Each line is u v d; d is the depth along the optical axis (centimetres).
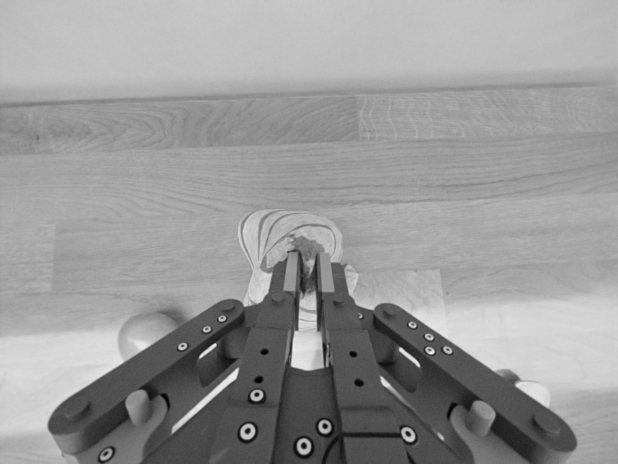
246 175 51.0
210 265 48.6
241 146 51.7
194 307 47.5
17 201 49.2
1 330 46.2
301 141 52.2
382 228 50.3
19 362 45.6
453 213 51.1
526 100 54.7
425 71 55.5
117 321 46.9
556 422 6.7
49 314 46.7
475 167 52.4
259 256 24.9
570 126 54.1
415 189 51.5
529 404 7.3
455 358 8.6
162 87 55.5
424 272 49.5
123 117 51.9
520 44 50.1
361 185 51.3
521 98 54.7
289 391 7.6
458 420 7.6
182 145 51.4
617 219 51.8
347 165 51.8
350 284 46.5
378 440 5.8
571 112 54.6
